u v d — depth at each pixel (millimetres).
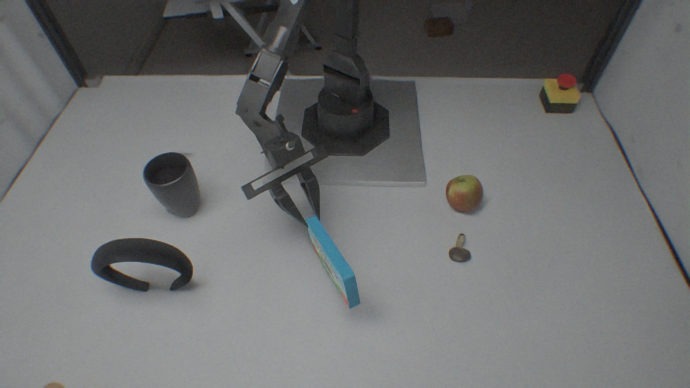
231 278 751
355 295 615
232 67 2555
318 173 882
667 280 727
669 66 785
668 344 657
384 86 1060
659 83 813
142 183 897
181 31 2837
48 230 825
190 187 768
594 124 982
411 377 639
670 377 625
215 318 705
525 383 628
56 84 1041
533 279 736
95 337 687
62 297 733
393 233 804
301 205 851
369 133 941
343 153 905
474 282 736
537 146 940
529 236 792
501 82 1093
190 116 1031
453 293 724
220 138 979
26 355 669
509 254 769
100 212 851
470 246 782
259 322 699
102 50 2178
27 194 886
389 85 1062
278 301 722
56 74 1042
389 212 835
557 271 745
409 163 894
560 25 2786
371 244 790
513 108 1023
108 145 974
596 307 700
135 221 835
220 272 759
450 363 650
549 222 811
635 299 707
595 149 931
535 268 749
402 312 705
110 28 2247
